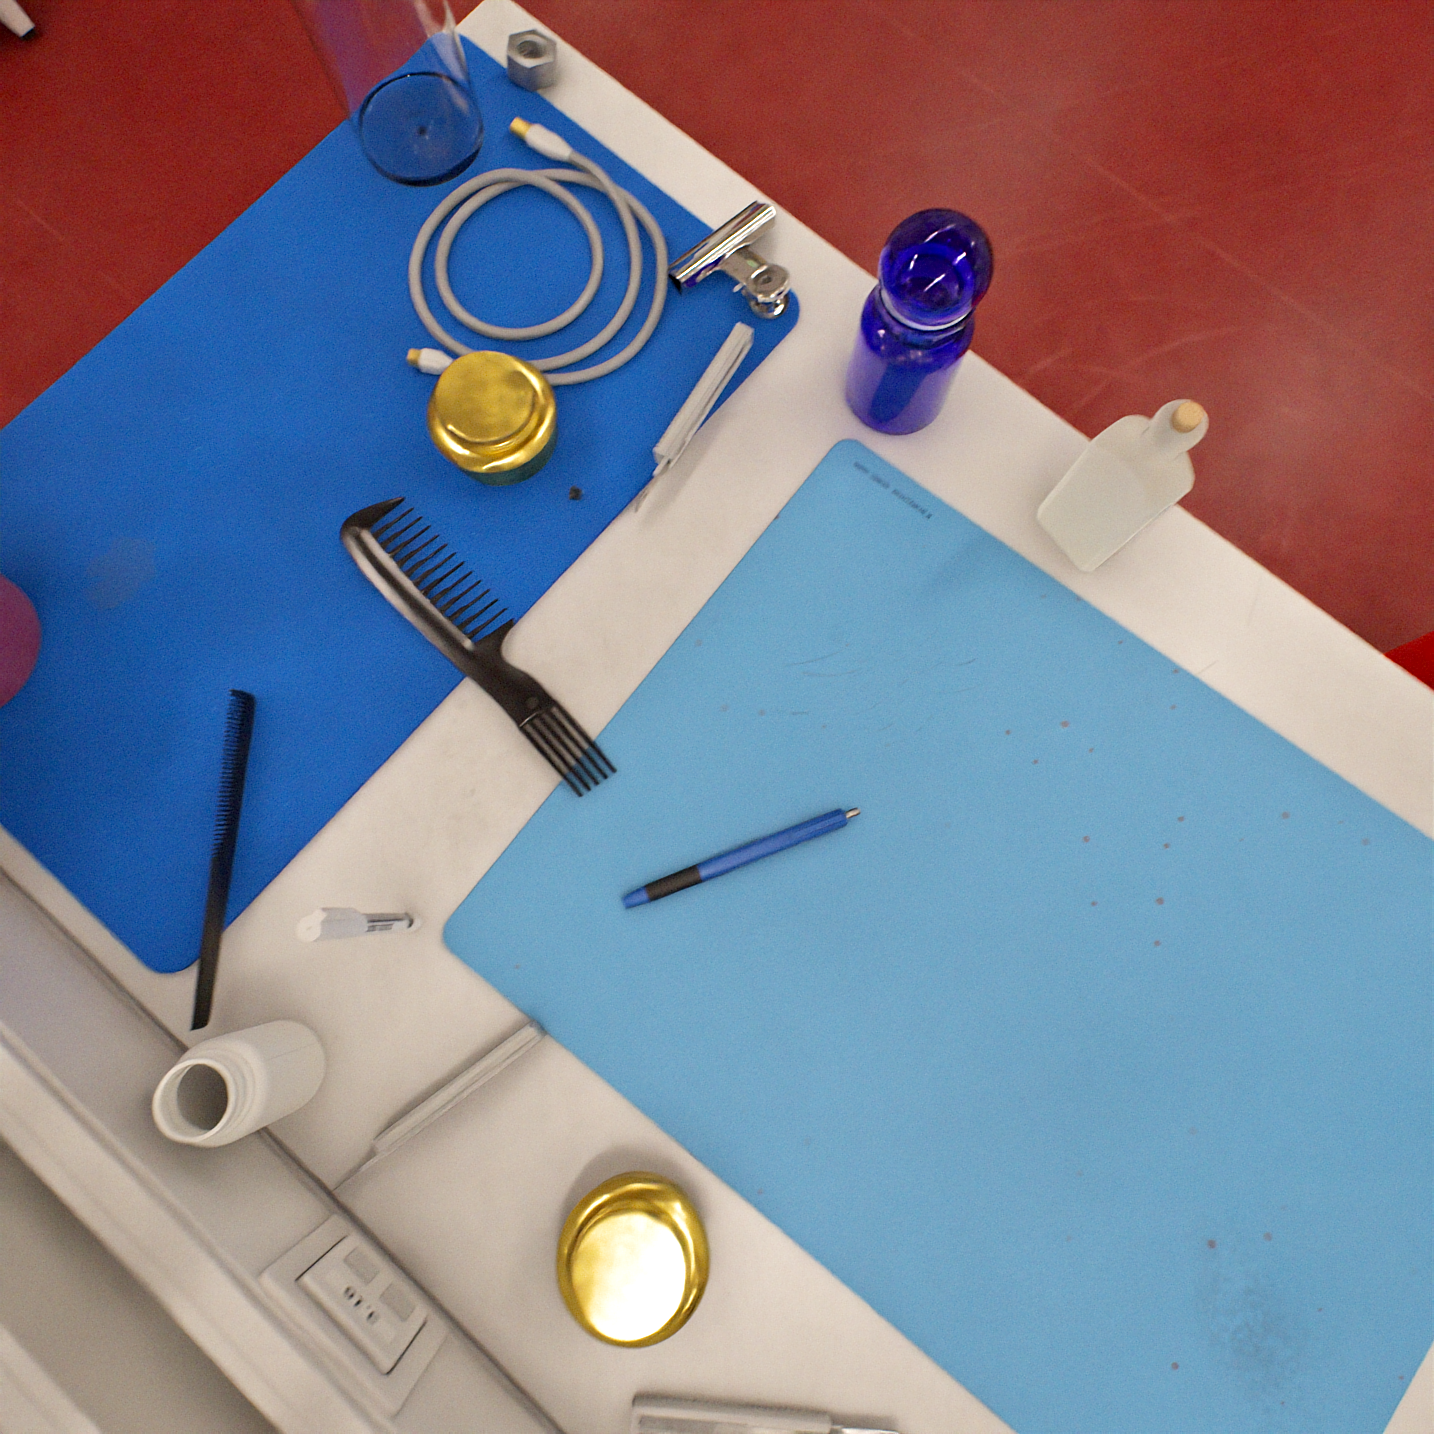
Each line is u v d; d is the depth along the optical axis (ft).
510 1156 1.658
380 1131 1.666
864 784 1.776
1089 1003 1.699
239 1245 1.383
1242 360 5.207
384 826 1.770
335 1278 1.430
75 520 1.872
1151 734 1.794
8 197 5.398
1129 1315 1.601
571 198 1.986
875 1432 1.551
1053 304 5.276
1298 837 1.757
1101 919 1.727
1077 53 5.591
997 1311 1.602
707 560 1.873
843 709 1.804
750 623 1.837
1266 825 1.761
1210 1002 1.699
